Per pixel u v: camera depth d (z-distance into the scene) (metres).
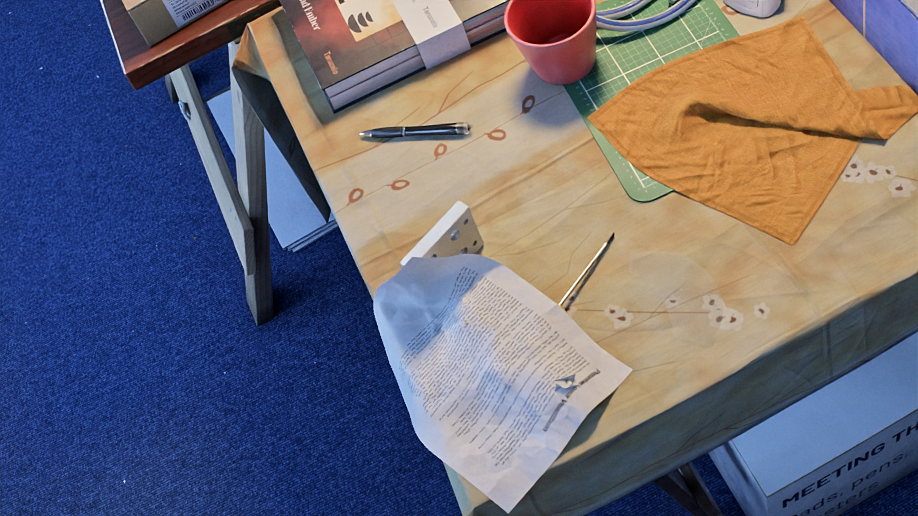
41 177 2.768
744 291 1.392
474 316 1.418
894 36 1.447
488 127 1.590
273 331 2.414
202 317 2.469
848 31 1.541
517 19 1.571
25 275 2.632
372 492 2.195
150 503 2.281
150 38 1.781
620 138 1.531
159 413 2.377
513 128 1.581
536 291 1.420
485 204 1.531
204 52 1.810
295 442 2.280
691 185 1.475
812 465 1.773
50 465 2.372
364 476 2.214
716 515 1.822
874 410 1.792
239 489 2.255
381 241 1.536
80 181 2.732
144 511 2.275
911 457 1.928
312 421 2.294
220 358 2.410
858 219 1.403
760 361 1.346
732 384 1.359
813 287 1.372
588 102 1.572
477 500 1.336
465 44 1.654
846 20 1.551
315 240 2.500
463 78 1.641
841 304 1.352
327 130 1.647
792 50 1.544
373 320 2.376
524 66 1.628
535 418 1.356
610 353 1.391
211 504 2.252
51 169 2.773
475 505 1.334
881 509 1.965
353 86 1.641
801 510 1.876
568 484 1.378
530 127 1.575
